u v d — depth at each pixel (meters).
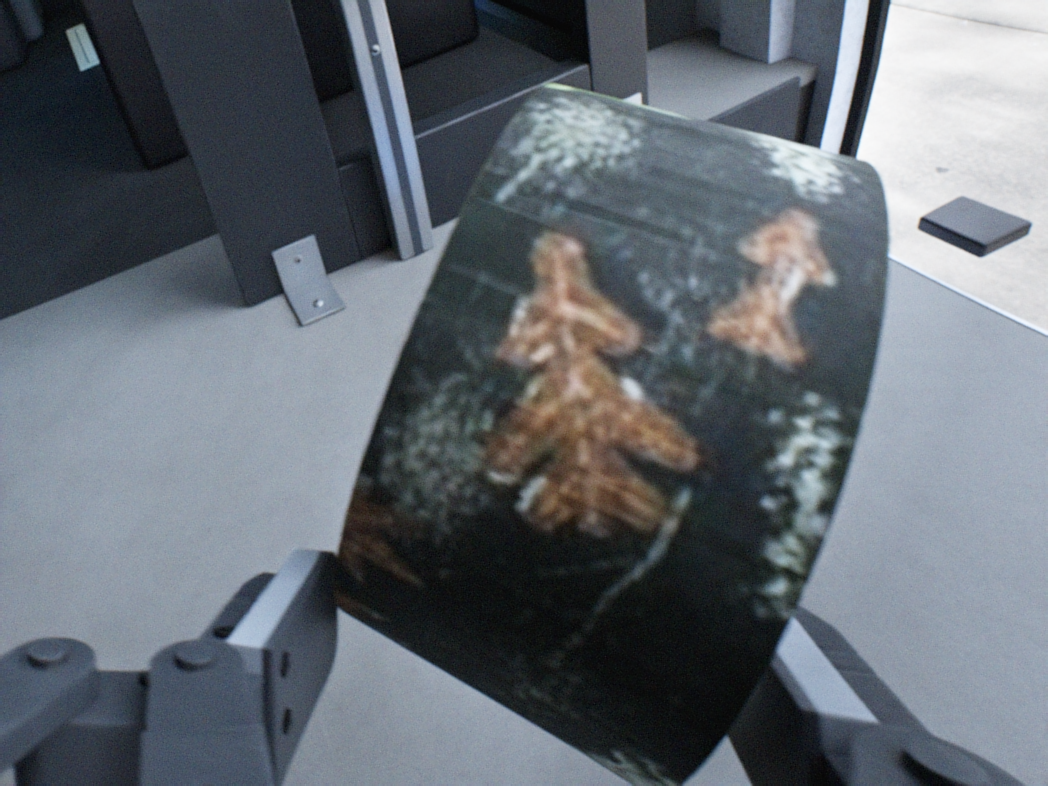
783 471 0.073
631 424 0.082
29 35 1.511
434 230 0.596
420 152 0.562
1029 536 0.270
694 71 0.662
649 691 0.079
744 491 0.074
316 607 0.109
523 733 0.275
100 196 0.837
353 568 0.106
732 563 0.073
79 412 0.545
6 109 1.213
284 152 0.535
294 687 0.096
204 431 0.492
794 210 0.088
